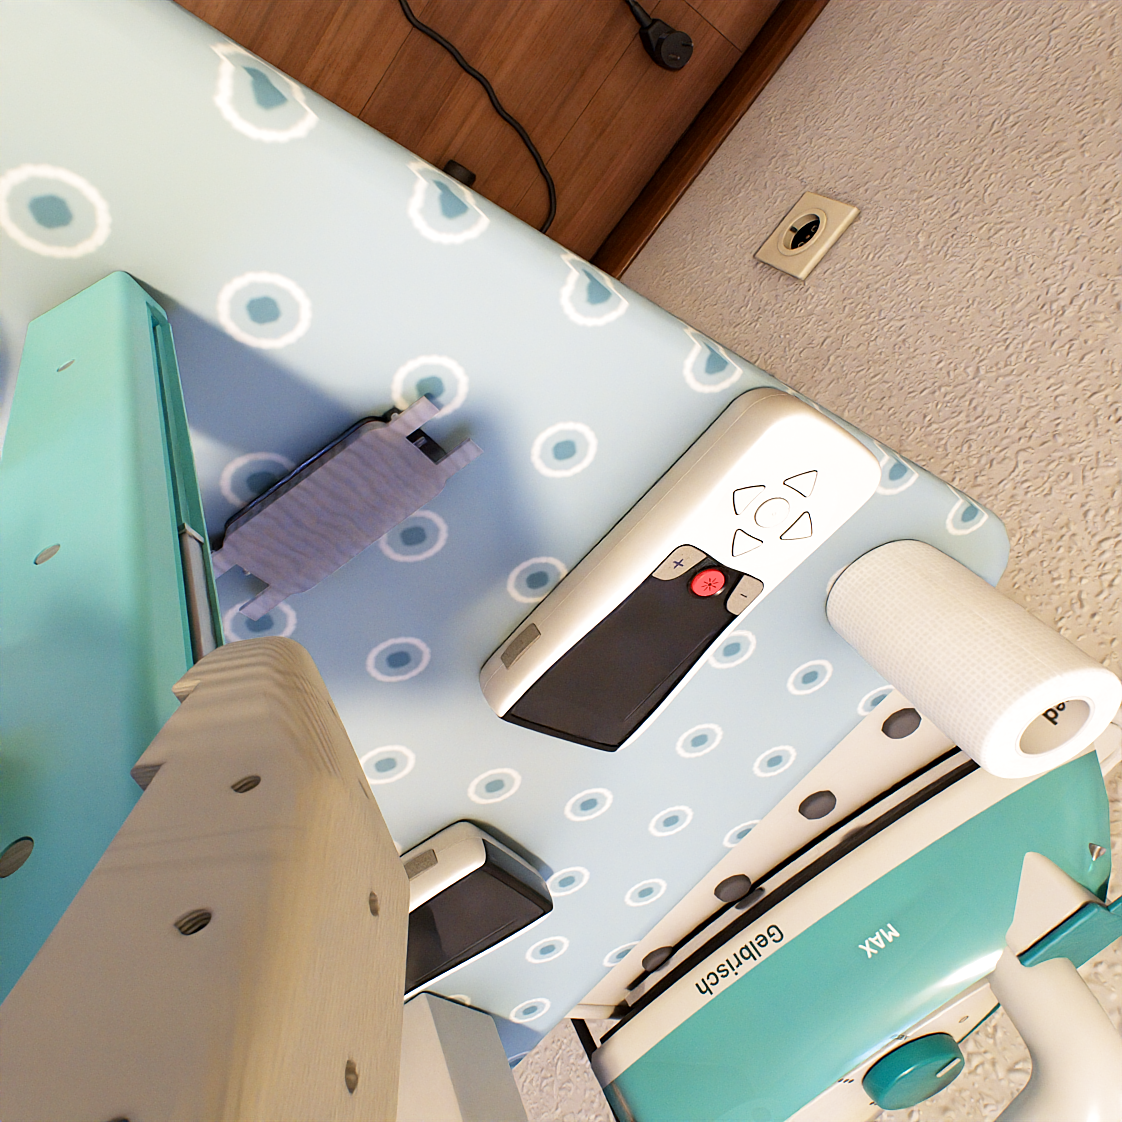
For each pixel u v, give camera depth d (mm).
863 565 305
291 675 67
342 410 219
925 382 729
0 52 163
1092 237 670
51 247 181
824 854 434
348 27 933
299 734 59
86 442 126
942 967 397
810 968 416
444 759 299
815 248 868
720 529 254
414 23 944
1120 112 695
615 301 229
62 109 170
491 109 1019
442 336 217
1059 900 386
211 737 60
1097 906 376
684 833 367
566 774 323
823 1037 406
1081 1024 370
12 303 184
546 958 385
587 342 231
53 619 95
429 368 221
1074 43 751
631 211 1128
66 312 179
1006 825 409
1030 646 262
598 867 361
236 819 52
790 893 438
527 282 217
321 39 931
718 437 249
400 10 939
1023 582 611
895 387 749
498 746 304
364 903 53
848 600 305
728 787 360
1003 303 704
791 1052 409
